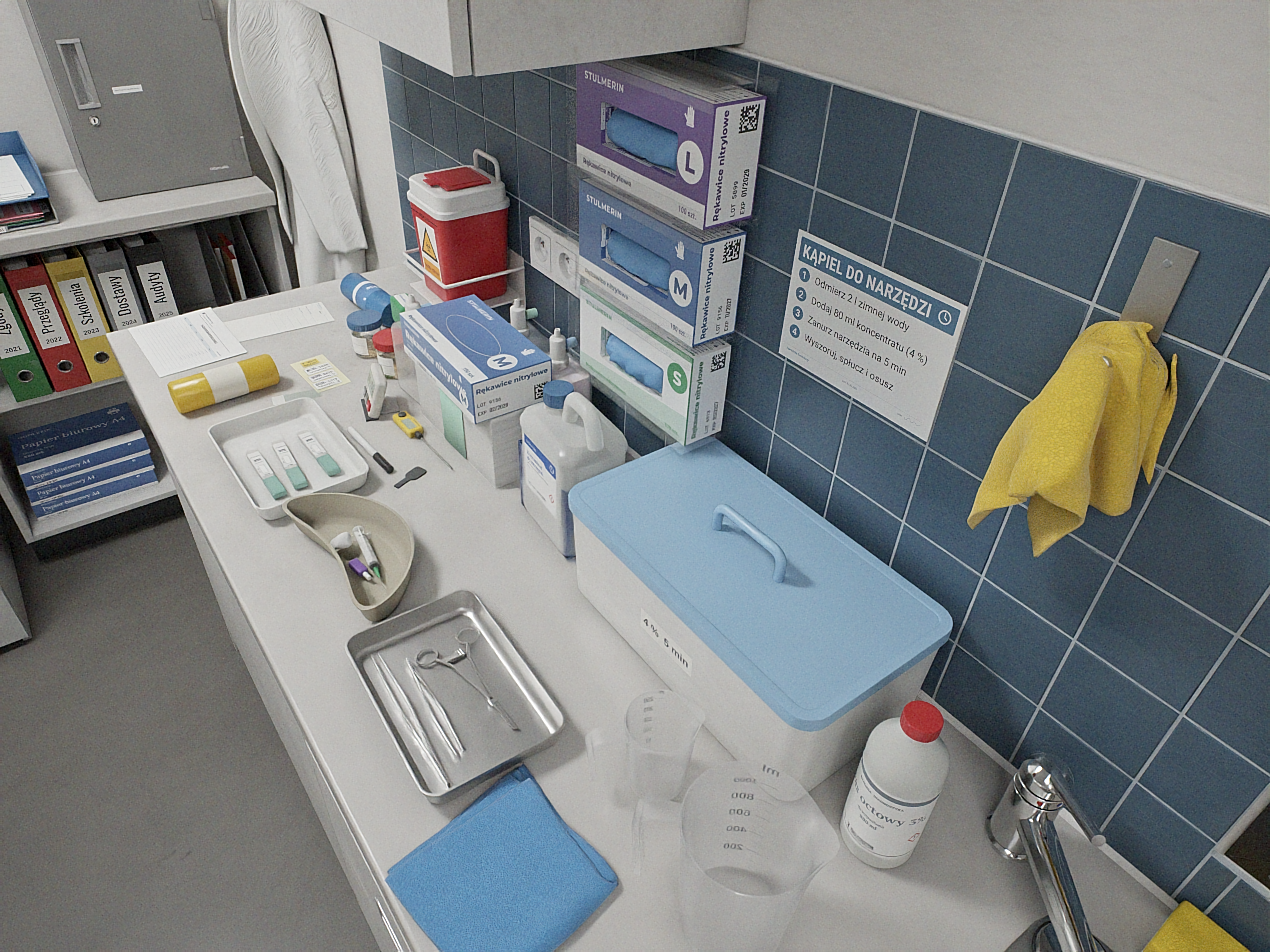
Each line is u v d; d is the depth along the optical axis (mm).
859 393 897
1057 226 668
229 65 2266
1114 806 814
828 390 935
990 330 747
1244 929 745
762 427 1049
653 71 916
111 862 1669
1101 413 613
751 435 1072
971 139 701
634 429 1302
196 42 1957
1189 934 744
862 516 959
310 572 1097
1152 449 663
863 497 947
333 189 1908
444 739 906
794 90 832
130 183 2022
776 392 1006
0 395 2073
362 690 954
